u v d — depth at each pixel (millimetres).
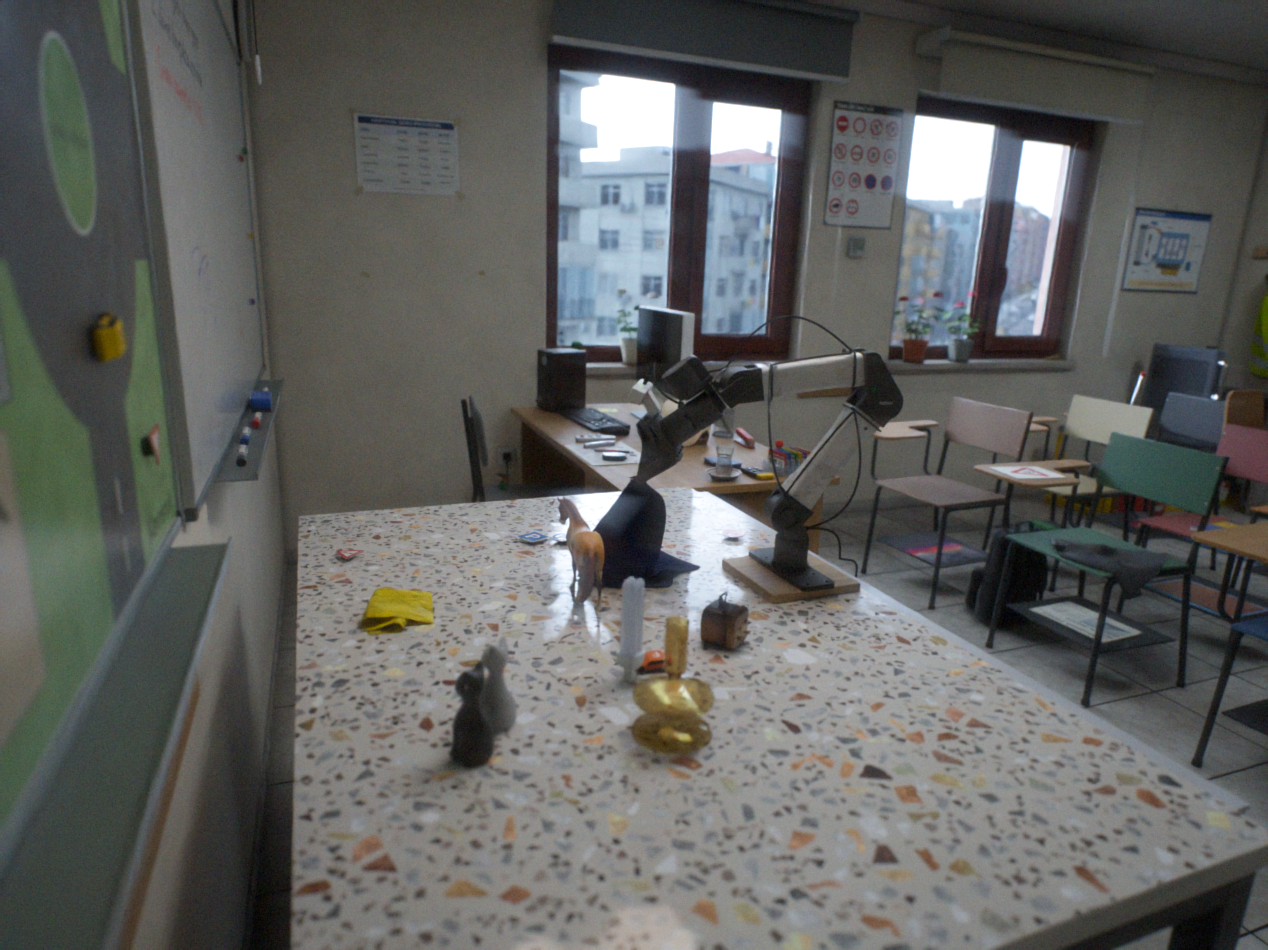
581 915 701
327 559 1514
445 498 3758
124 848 487
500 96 3414
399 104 3280
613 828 812
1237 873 814
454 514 1814
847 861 778
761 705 1055
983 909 724
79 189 709
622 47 3360
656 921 698
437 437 3674
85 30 762
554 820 821
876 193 4202
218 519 1555
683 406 1398
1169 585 3197
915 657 1205
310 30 3103
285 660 2714
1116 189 4807
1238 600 2822
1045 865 782
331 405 3471
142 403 900
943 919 711
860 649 1224
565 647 1196
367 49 3190
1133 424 3591
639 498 1480
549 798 855
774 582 1433
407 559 1528
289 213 3231
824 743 974
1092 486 3616
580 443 2738
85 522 665
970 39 3935
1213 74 4851
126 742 593
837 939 686
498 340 3667
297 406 3421
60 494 608
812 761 937
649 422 1386
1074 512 4836
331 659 1135
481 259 3551
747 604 1376
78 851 484
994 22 4162
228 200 1967
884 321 4425
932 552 3497
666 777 897
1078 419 3857
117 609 745
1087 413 3815
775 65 3635
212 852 1254
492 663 956
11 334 532
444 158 3391
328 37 3131
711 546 1662
